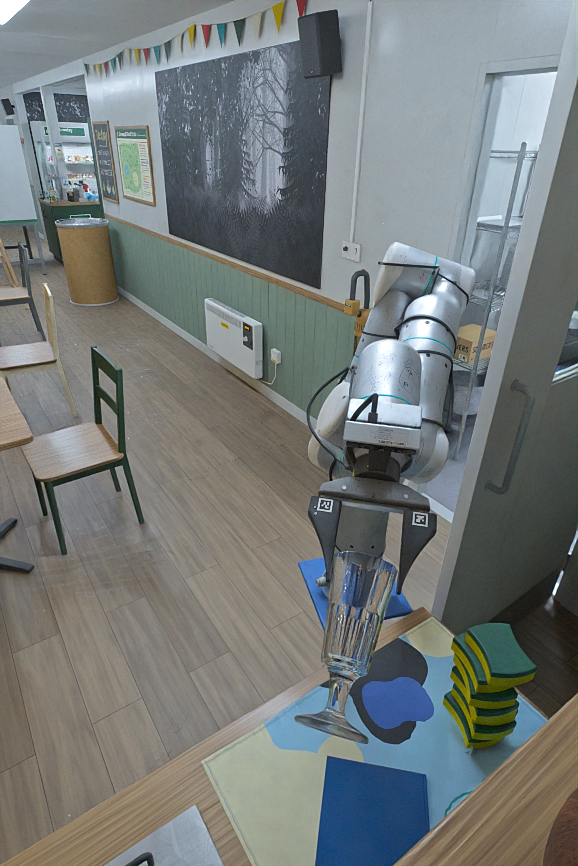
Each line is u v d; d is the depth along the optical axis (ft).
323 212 9.469
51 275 24.117
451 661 3.131
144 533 8.564
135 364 14.917
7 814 4.984
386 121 7.764
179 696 6.078
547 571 6.868
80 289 19.632
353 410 2.177
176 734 5.690
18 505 9.132
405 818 2.368
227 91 10.999
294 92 9.243
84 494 9.457
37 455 7.833
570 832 0.810
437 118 7.034
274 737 2.706
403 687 2.974
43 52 16.991
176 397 13.082
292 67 9.113
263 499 9.450
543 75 9.446
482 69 6.339
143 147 15.472
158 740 5.629
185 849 2.249
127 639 6.750
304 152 9.449
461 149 6.859
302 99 9.117
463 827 1.058
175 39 12.314
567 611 7.329
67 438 8.292
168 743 5.603
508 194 10.304
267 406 12.758
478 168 6.902
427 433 2.730
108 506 9.166
